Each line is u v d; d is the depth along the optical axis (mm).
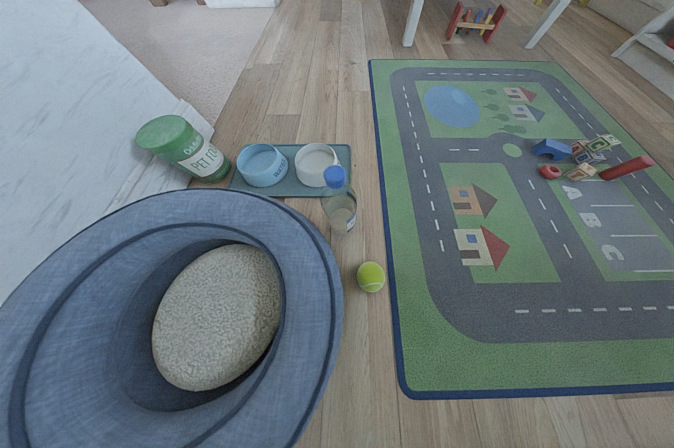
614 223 397
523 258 363
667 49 620
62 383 179
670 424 252
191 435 172
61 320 194
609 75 692
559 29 889
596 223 397
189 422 185
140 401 249
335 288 241
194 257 342
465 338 302
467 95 615
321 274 234
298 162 469
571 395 270
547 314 317
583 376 277
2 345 167
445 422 259
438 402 269
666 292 331
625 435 249
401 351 295
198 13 982
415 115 566
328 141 521
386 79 660
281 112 581
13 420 149
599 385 272
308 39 822
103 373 207
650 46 658
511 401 269
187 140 344
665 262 357
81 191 275
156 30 885
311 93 628
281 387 178
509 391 271
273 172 422
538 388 272
